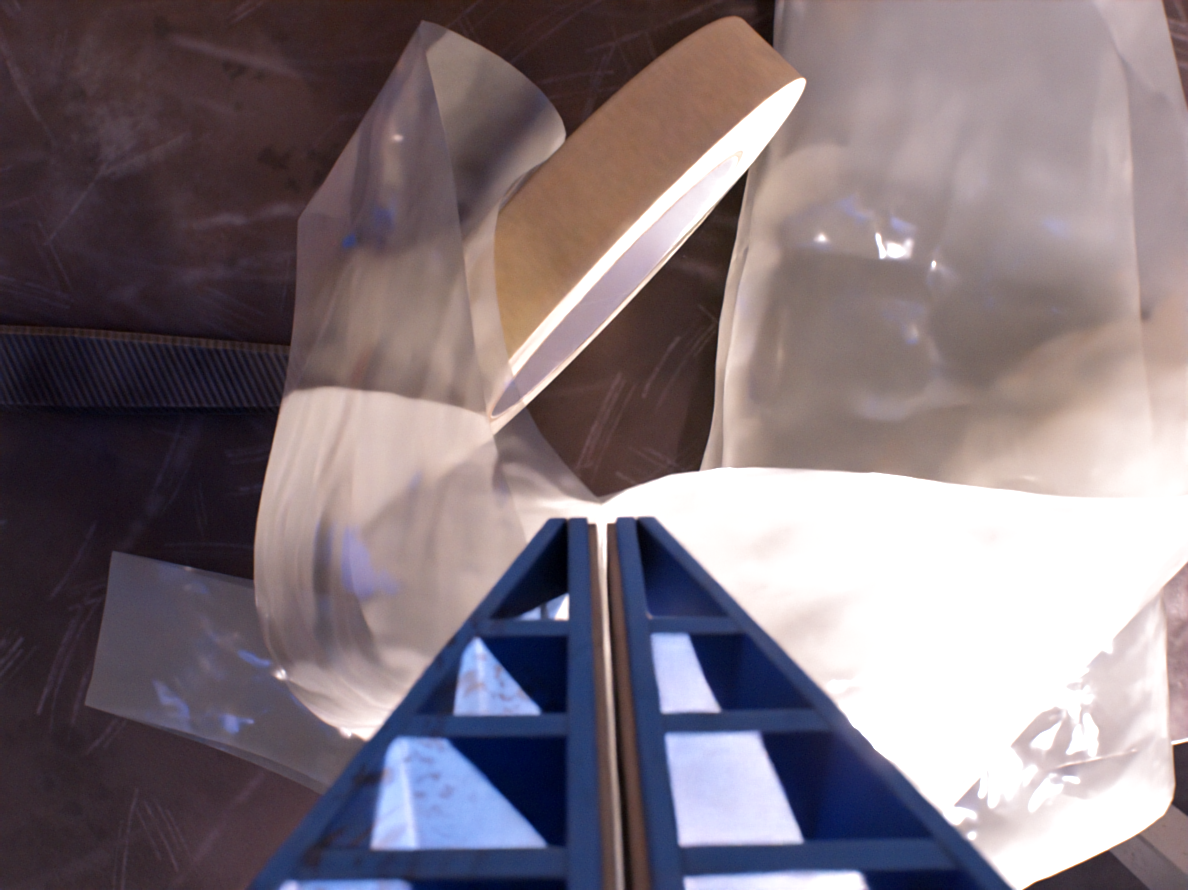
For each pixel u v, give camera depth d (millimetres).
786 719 68
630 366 258
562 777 68
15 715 273
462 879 55
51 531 269
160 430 266
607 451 259
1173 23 245
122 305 265
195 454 266
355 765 63
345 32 257
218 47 259
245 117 260
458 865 55
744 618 80
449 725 67
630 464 259
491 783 68
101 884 275
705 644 79
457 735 66
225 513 266
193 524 267
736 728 67
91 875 275
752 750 67
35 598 271
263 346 258
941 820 58
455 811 70
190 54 259
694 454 258
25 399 258
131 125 261
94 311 265
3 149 264
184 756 271
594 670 74
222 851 272
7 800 275
